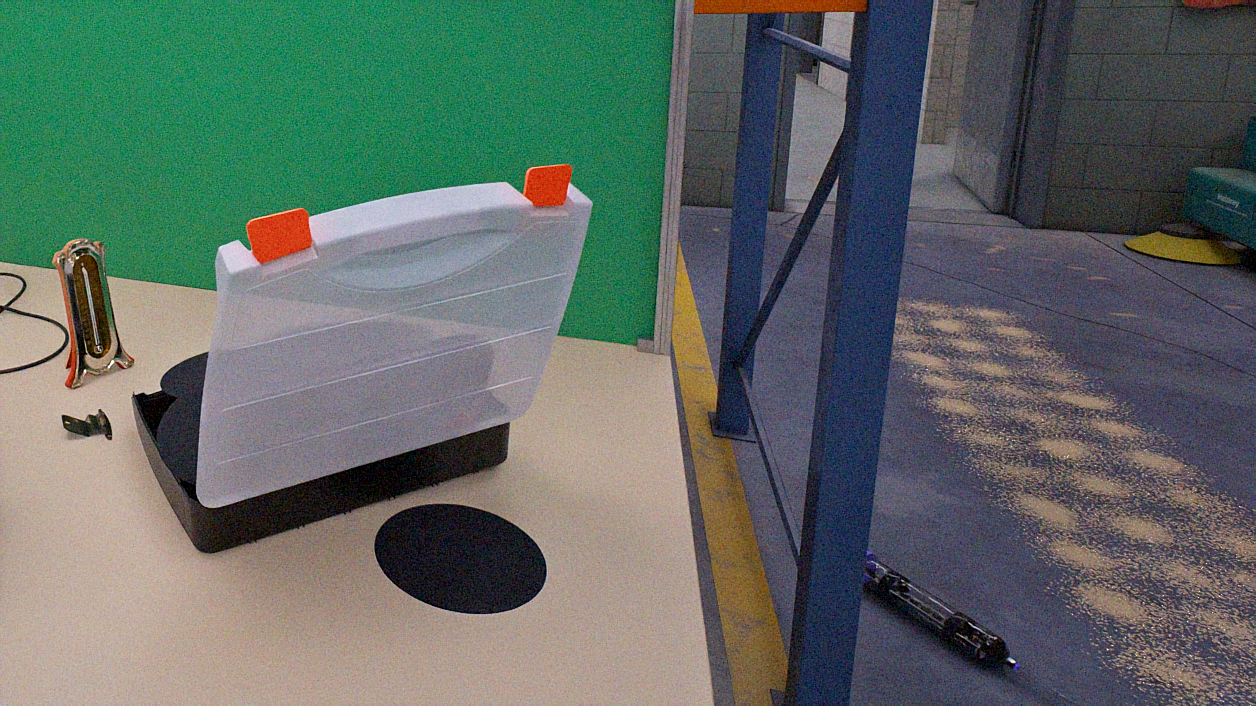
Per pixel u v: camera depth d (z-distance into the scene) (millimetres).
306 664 658
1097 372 2623
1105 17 3762
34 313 1382
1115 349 2769
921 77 1186
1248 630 1618
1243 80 3620
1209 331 2873
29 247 1610
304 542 800
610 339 1198
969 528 1935
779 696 1505
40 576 767
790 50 4252
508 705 615
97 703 629
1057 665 1557
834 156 1445
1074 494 2042
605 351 1172
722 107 4429
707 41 4402
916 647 1608
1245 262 3374
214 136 1402
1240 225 3303
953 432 2324
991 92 4399
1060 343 2825
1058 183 3932
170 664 663
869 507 1310
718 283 3458
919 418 2400
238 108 1374
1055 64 3850
